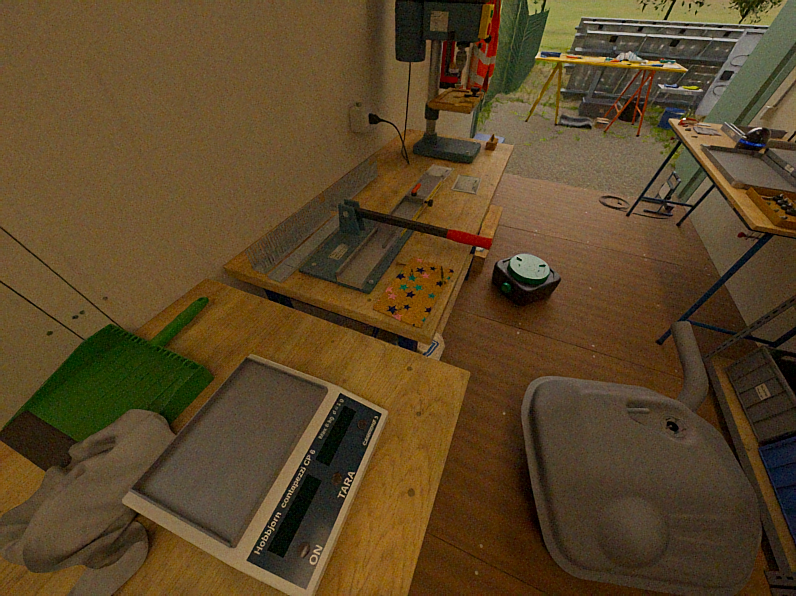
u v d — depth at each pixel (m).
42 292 0.466
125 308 0.582
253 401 0.444
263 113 0.742
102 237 0.516
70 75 0.427
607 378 1.557
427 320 0.645
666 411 1.075
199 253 0.693
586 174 3.412
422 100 1.684
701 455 0.973
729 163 1.602
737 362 1.438
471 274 2.116
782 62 2.214
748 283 1.924
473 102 1.132
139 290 0.596
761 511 1.102
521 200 2.920
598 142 4.211
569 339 1.730
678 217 2.766
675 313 1.899
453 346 1.674
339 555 0.371
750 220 1.187
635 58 4.199
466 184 1.117
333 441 0.421
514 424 1.375
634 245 2.425
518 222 2.629
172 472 0.376
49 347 0.493
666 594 0.991
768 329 1.700
